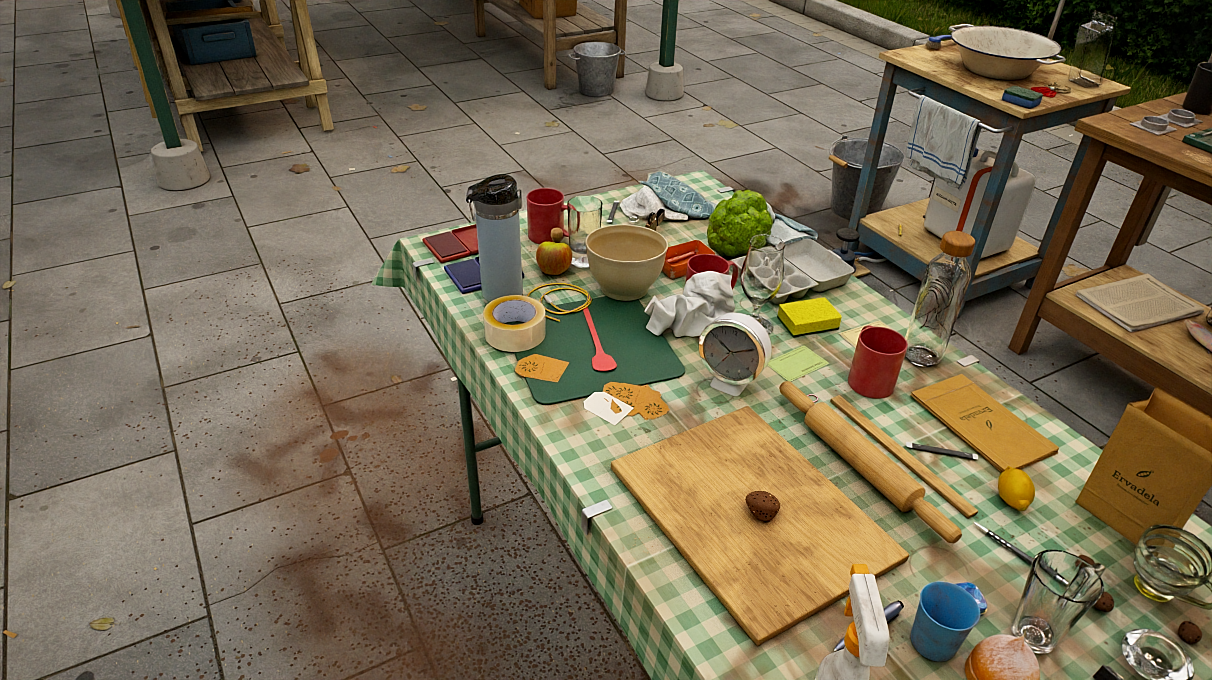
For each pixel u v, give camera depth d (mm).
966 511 1232
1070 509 1252
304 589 1950
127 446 2307
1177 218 3574
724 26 5607
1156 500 1154
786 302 1675
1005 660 981
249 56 4051
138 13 3154
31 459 2257
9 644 1817
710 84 4714
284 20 5424
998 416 1405
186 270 3025
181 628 1860
